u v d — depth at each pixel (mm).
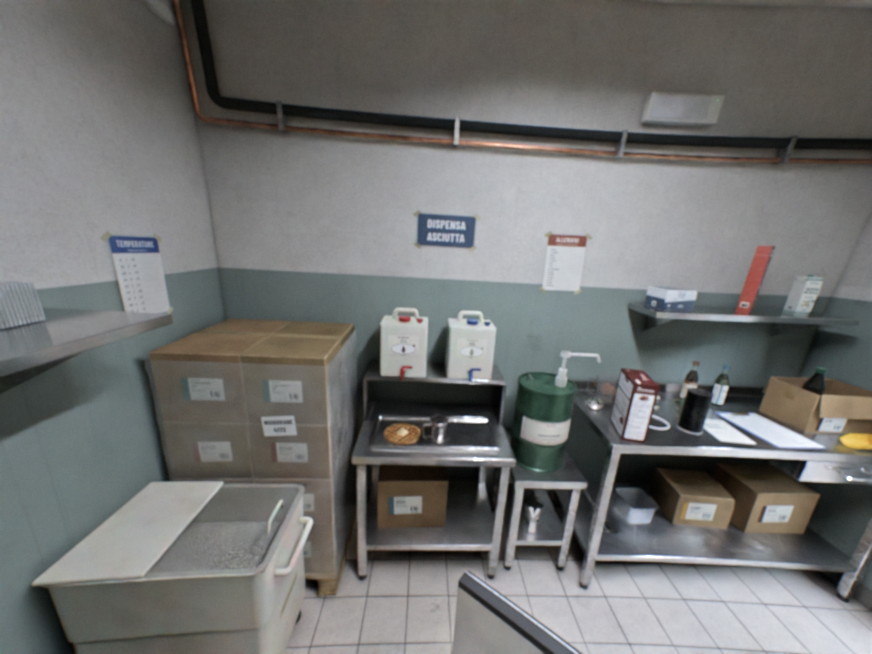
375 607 1657
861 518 1887
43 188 1021
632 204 1816
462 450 1609
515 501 1742
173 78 1489
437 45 1574
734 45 1639
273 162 1678
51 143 1042
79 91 1120
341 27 1540
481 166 1727
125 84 1271
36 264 1005
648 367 2100
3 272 937
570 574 1880
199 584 1065
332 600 1678
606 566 1942
